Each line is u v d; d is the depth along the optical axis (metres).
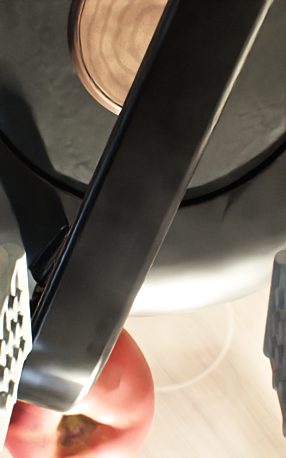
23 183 0.208
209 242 0.218
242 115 0.209
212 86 0.131
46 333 0.142
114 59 0.181
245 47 0.130
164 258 0.218
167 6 0.128
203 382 0.337
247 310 0.329
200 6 0.127
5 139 0.208
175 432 0.344
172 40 0.128
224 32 0.129
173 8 0.127
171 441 0.345
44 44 0.198
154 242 0.139
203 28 0.128
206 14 0.127
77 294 0.141
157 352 0.331
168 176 0.135
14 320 0.102
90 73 0.181
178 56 0.129
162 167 0.135
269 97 0.208
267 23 0.202
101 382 0.273
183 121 0.133
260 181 0.214
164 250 0.217
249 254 0.220
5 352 0.096
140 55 0.181
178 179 0.136
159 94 0.131
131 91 0.131
